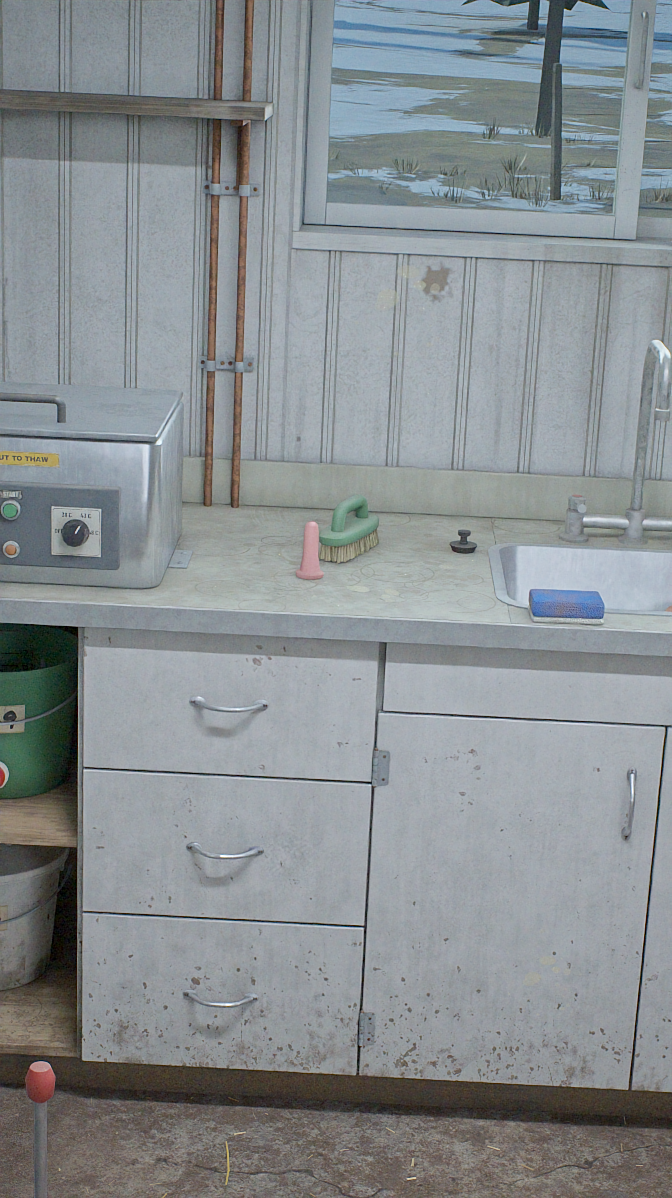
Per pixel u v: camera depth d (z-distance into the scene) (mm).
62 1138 3097
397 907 3049
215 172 3295
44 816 3121
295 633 2890
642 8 3339
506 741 2961
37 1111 2265
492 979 3082
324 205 3454
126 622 2892
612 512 3477
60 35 3275
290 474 3473
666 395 3078
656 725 2957
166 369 3444
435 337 3414
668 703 2936
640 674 2923
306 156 3430
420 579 3083
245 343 3427
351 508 3180
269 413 3463
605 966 3070
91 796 3007
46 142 3332
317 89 3395
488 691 2938
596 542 3354
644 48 3324
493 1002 3094
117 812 3014
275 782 2991
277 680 2941
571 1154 3118
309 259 3380
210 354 3388
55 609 2889
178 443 3146
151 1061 3143
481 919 3051
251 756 2979
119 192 3354
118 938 3079
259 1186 2994
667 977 3073
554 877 3026
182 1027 3123
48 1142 3084
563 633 2878
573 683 2931
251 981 3095
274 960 3083
